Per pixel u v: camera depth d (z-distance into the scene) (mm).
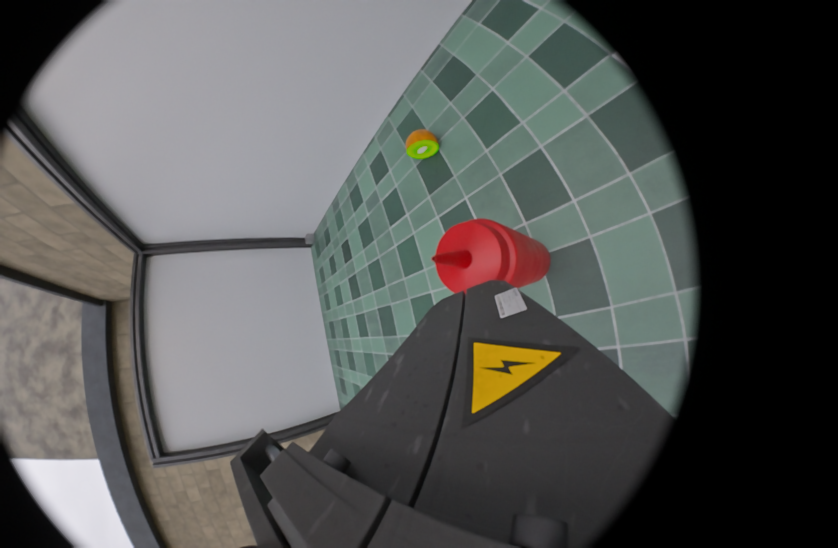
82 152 199
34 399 671
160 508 935
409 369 51
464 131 214
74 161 203
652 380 57
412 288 363
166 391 525
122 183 316
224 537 1056
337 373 756
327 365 803
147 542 690
